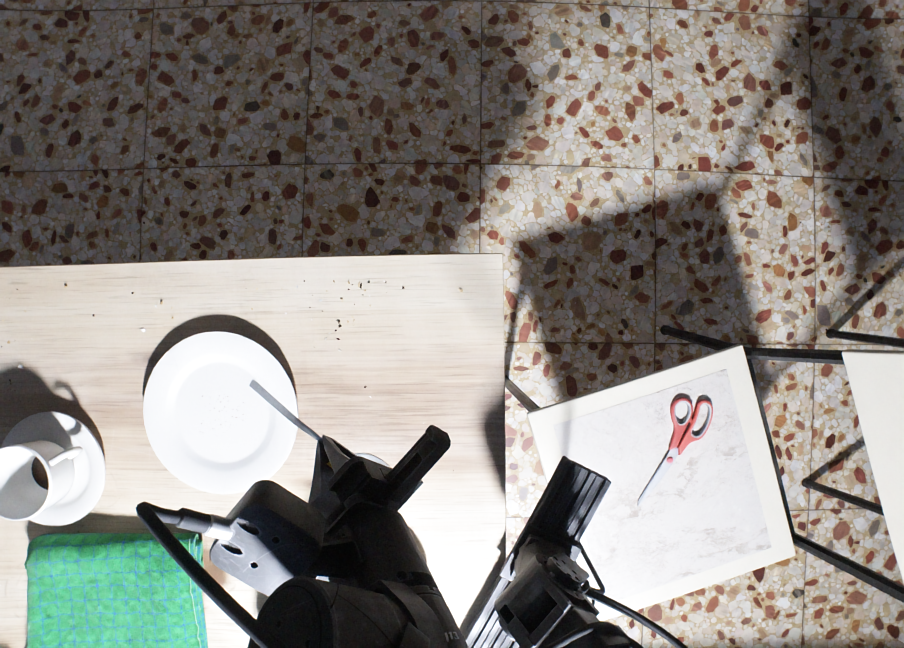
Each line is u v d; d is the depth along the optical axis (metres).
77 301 0.617
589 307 1.357
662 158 1.357
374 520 0.320
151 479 0.617
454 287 0.617
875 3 1.357
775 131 1.357
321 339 0.617
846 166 1.357
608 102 1.357
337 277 0.617
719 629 1.357
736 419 0.896
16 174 1.357
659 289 1.357
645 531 0.896
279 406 0.412
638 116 1.357
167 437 0.604
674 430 0.888
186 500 0.617
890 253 1.357
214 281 0.617
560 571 0.472
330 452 0.387
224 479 0.603
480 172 1.357
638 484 0.896
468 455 0.617
